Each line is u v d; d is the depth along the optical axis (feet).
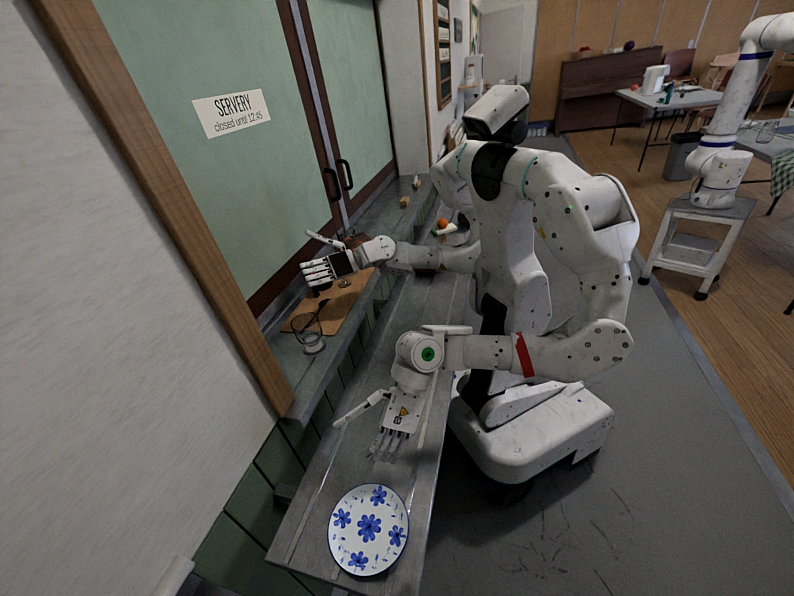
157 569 1.699
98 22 1.287
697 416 5.112
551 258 9.386
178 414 1.763
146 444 1.607
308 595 3.176
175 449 1.758
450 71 9.122
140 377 1.562
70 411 1.310
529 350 2.145
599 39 18.940
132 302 1.510
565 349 2.031
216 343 1.980
